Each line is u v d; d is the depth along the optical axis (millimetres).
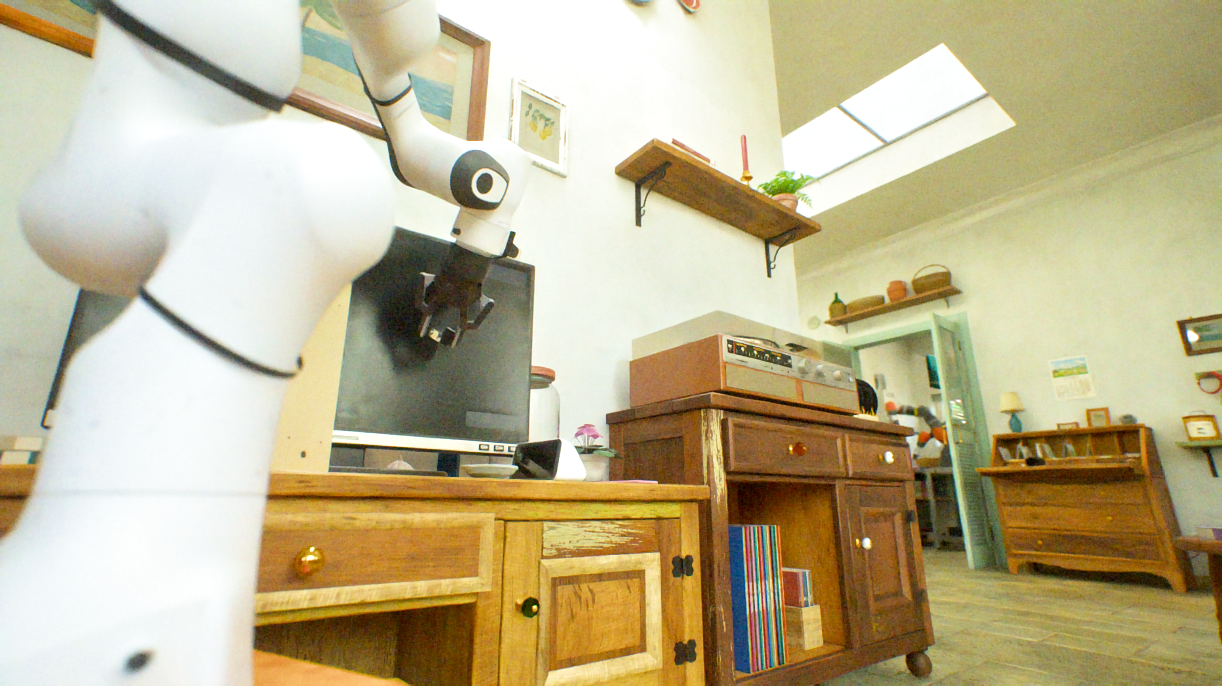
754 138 2410
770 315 2201
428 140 821
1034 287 4674
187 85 372
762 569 1321
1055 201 4660
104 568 276
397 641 1102
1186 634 2333
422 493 794
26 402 889
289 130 337
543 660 870
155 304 311
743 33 2548
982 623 2404
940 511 7418
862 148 4781
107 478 291
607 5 1988
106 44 344
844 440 1571
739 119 2369
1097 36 3237
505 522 894
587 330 1620
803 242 5751
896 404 7680
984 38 3227
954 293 5119
